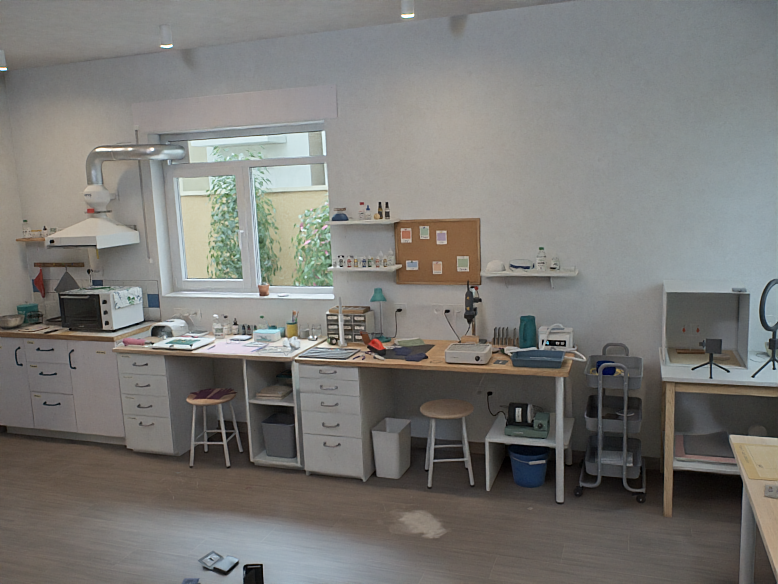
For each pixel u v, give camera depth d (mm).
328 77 4546
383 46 4392
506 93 4191
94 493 4260
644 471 4004
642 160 4002
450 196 4408
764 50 3714
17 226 5555
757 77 3745
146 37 4442
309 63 4574
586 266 4202
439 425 4690
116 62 5063
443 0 3841
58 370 5046
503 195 4297
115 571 3373
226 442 4544
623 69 3957
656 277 4081
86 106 5213
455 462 4487
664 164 3967
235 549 3529
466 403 4224
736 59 3764
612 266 4152
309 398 4272
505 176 4274
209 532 3715
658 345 4139
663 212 4010
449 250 4454
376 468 4313
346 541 3560
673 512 3712
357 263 4540
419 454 4643
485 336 4482
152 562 3440
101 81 5133
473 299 4353
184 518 3885
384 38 4382
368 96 4478
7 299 5476
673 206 3987
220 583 3231
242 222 5074
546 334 4143
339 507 3936
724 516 3646
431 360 4050
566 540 3476
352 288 4737
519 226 4295
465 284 4451
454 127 4328
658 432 4222
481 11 4136
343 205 4659
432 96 4342
